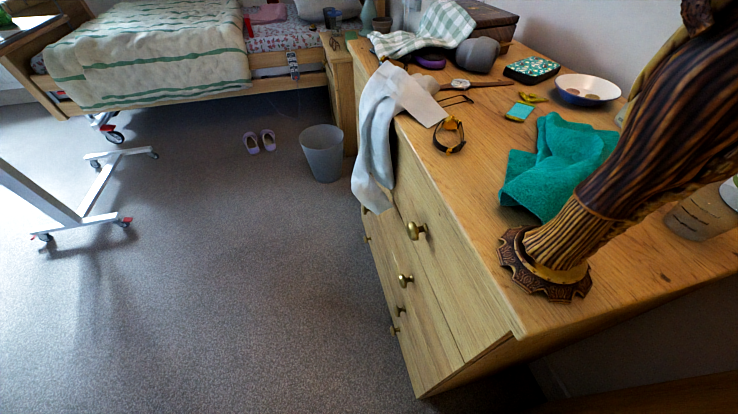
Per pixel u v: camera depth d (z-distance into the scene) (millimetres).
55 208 1184
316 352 983
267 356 976
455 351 419
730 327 429
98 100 1541
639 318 562
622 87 510
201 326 1048
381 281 1066
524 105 469
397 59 625
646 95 147
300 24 1767
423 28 685
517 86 526
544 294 243
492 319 291
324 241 1313
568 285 236
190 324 1054
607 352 650
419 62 590
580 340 685
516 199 277
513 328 236
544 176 280
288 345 1000
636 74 485
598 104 454
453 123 411
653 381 559
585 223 201
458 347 403
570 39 589
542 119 421
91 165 1677
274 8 2000
